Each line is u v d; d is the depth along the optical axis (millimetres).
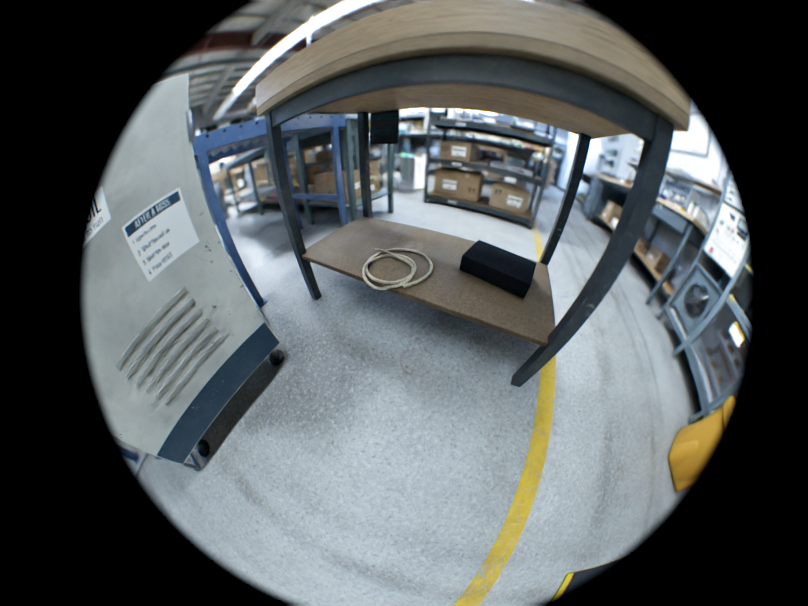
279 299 872
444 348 725
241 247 1321
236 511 165
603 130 252
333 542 201
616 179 1584
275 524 191
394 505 321
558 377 611
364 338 743
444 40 126
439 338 759
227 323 355
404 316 837
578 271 1208
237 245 1358
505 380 622
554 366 649
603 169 2639
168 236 164
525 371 531
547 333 466
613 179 1593
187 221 197
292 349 672
